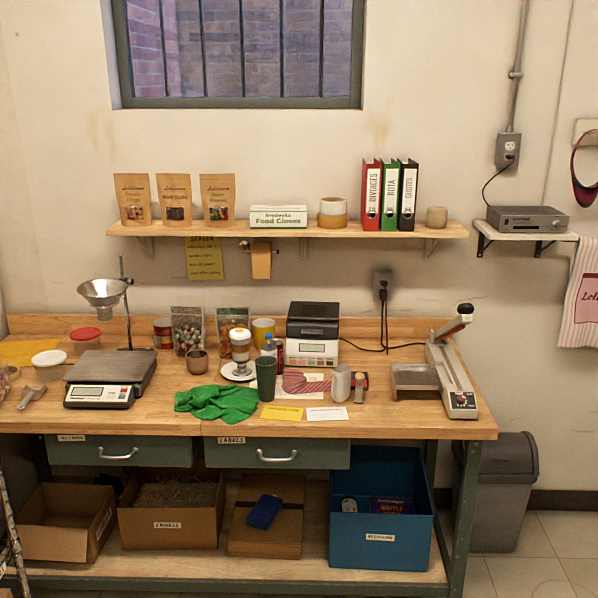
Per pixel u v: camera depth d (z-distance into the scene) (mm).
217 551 2211
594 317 2248
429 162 2142
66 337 2359
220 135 2126
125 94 2196
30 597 1849
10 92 2089
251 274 2316
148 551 2211
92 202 2227
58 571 2122
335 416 1811
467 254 2265
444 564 2188
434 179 2164
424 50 2007
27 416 1815
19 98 2096
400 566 2112
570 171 2142
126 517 2159
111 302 1866
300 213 2068
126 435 1817
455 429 1761
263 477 2501
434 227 2089
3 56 2046
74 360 2170
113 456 1797
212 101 2198
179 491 2342
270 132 2118
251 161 2157
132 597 2239
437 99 2063
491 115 2078
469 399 1796
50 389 1970
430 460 2505
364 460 2428
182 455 1839
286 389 1964
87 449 1839
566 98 2052
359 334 2355
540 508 2681
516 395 2484
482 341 2397
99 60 2044
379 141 2120
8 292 2369
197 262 2300
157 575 2105
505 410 2512
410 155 2135
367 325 2340
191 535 2193
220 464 1848
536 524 2603
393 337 2357
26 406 1869
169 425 1780
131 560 2170
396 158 2140
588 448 2572
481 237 2236
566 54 2001
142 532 2185
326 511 2414
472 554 2440
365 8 2026
